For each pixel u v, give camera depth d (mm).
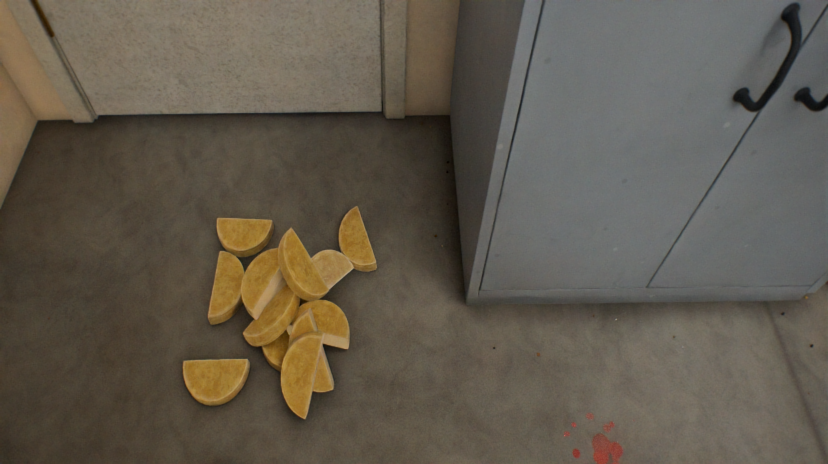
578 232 950
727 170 840
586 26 649
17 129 1316
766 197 890
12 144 1298
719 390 1058
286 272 1052
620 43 668
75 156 1335
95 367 1071
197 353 1087
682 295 1132
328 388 1030
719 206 905
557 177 845
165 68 1287
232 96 1352
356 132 1380
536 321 1127
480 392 1052
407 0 1162
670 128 773
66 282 1163
